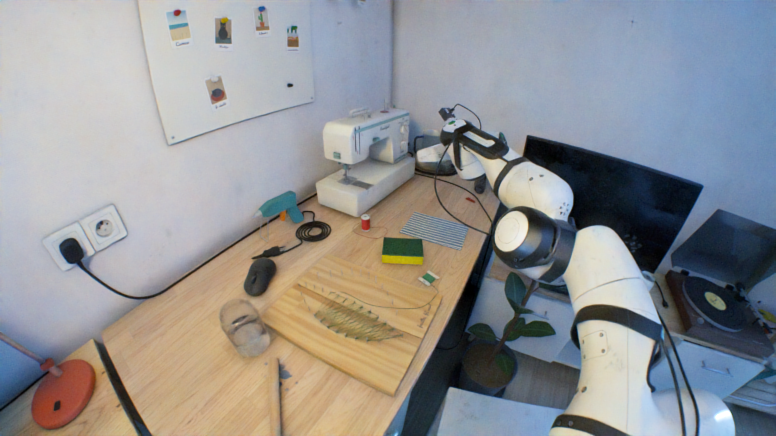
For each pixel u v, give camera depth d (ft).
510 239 1.307
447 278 2.081
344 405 1.255
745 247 2.246
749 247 2.208
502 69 3.283
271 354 1.491
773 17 1.182
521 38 2.956
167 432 0.991
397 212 2.903
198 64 1.657
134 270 1.650
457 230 2.616
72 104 1.044
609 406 0.648
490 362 3.124
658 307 2.571
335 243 2.447
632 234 2.851
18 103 0.784
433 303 1.799
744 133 1.863
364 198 2.747
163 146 1.659
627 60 2.390
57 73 0.916
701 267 2.737
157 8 1.247
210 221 2.201
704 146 2.231
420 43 3.663
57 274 1.146
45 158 0.986
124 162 1.435
